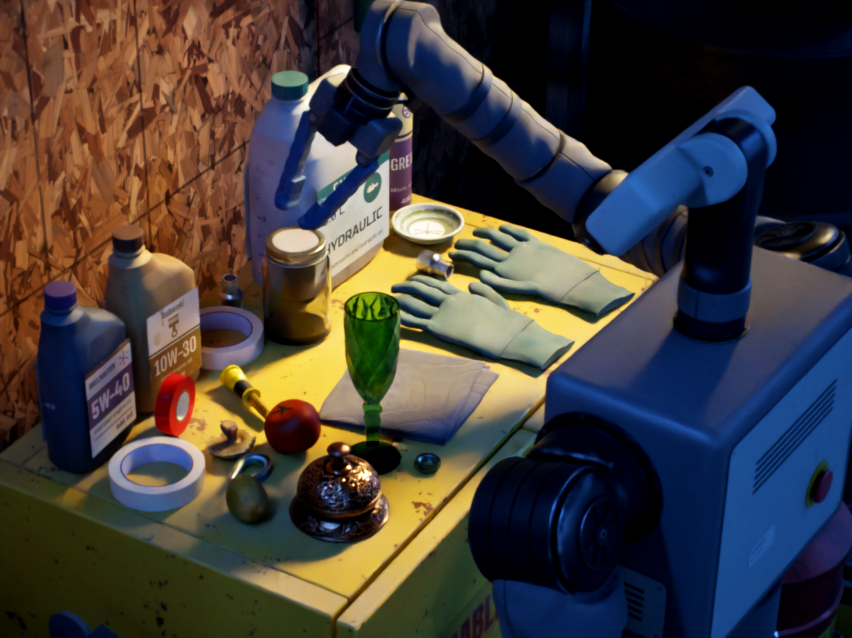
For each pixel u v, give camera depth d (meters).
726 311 1.857
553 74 3.697
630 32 3.139
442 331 2.560
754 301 1.933
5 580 2.403
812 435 1.943
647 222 1.753
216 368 2.508
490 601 2.430
